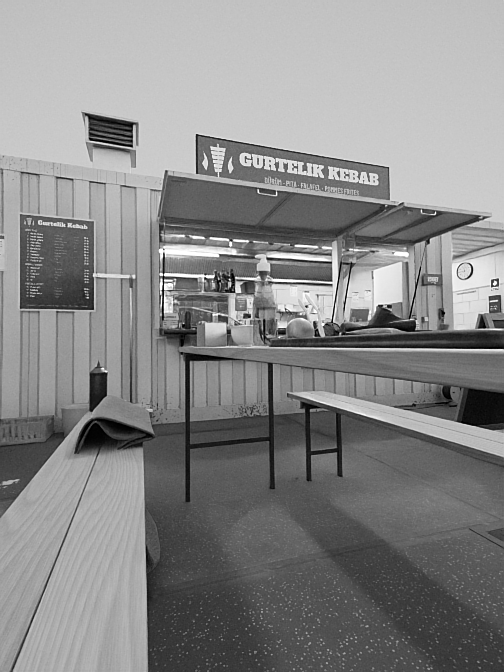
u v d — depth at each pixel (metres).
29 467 2.310
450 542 1.389
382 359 0.340
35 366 3.202
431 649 0.917
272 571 1.216
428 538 1.416
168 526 1.522
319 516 1.592
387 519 1.564
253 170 3.882
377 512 1.627
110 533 0.582
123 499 0.708
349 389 4.200
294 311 6.482
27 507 0.684
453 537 1.425
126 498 0.712
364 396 4.236
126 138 3.689
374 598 1.090
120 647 0.367
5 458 2.511
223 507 1.688
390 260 6.838
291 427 3.278
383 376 0.339
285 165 4.005
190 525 1.527
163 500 1.775
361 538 1.414
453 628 0.983
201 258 5.794
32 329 3.205
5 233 3.155
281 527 1.500
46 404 3.202
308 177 4.091
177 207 3.302
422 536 1.430
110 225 3.424
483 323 2.368
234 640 0.943
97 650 0.364
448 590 1.127
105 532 0.586
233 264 6.060
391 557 1.292
